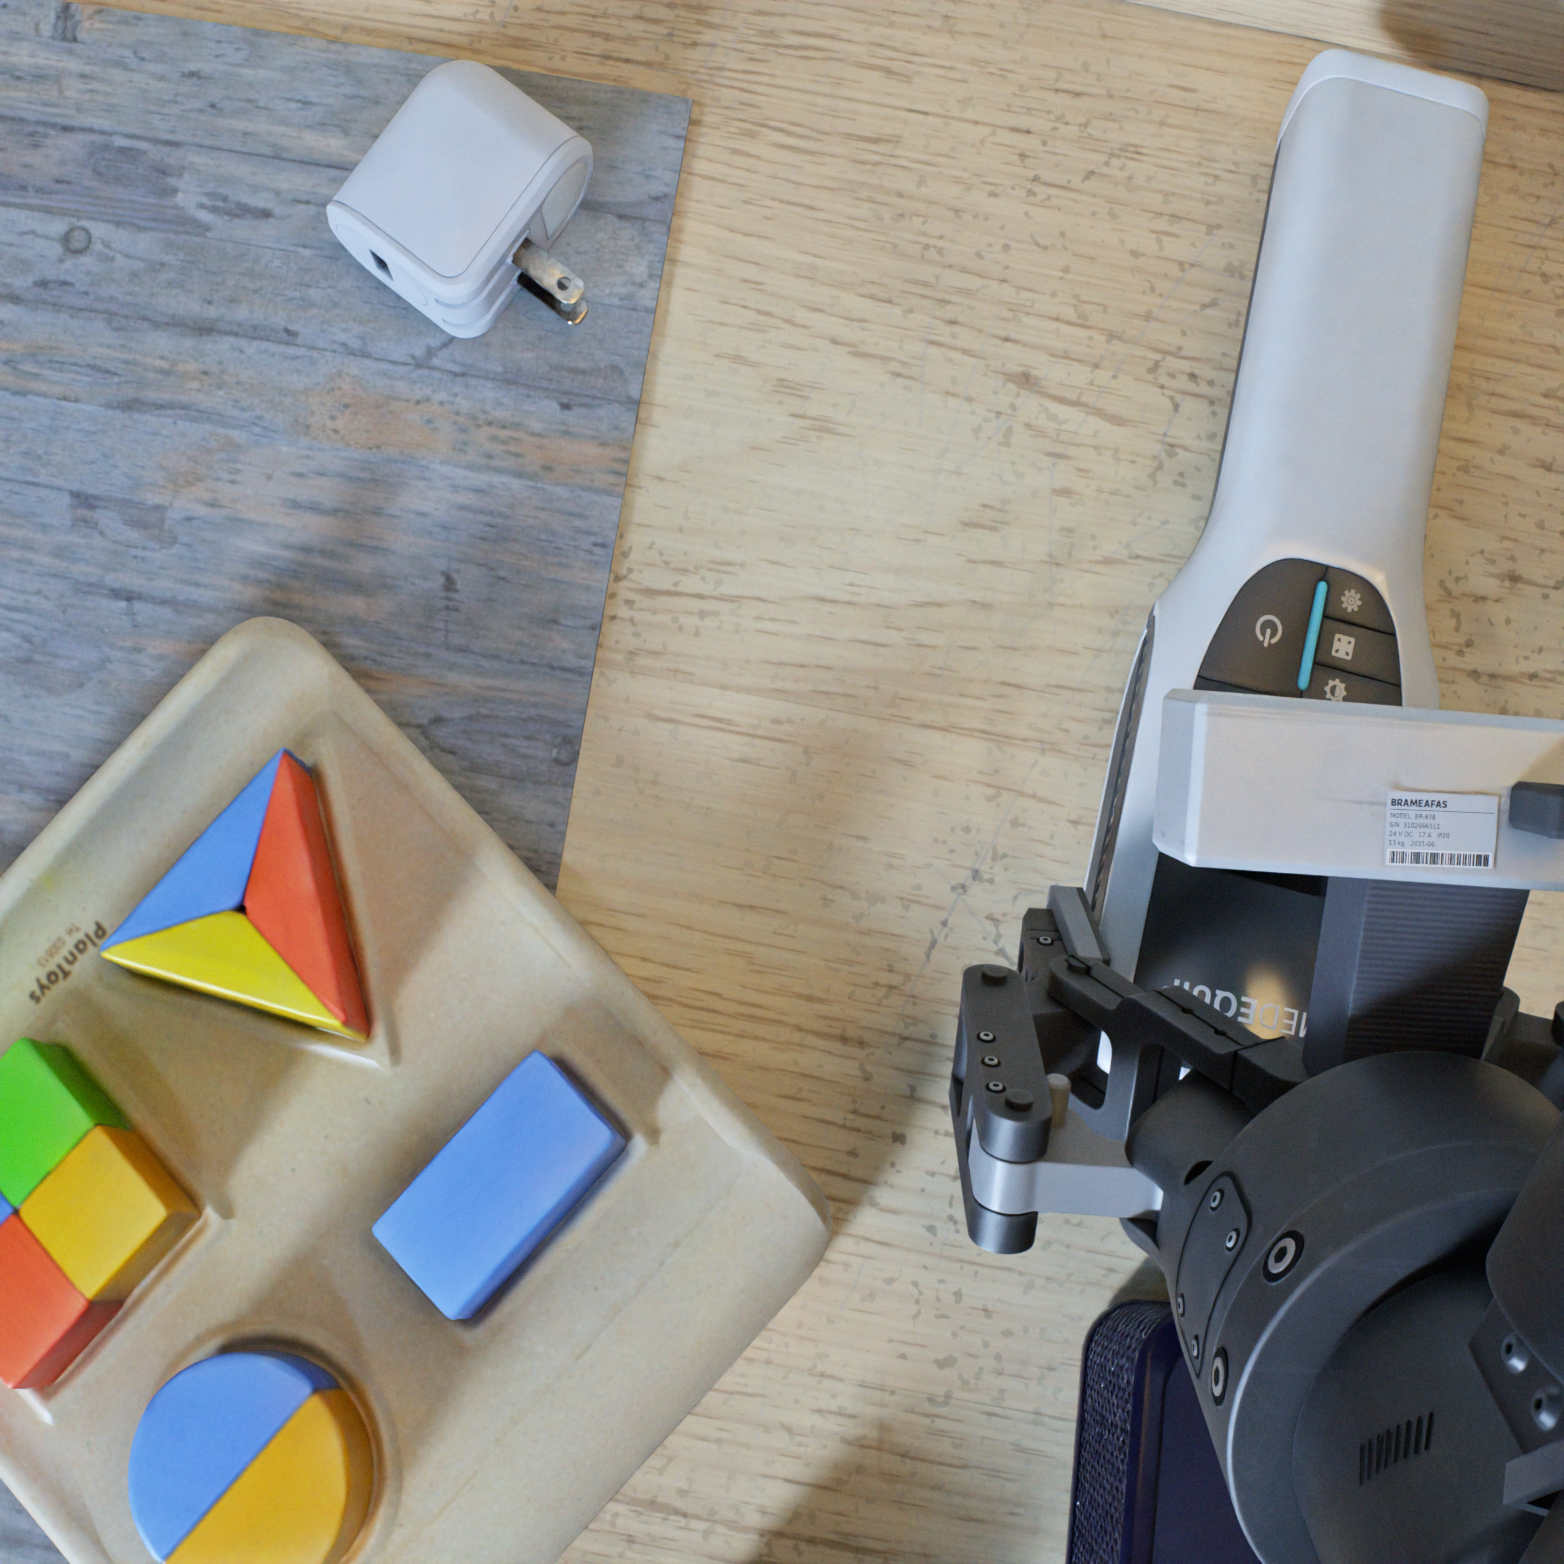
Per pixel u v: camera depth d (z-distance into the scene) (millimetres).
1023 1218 394
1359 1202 333
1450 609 539
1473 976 369
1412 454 482
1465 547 541
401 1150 504
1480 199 553
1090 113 555
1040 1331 516
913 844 531
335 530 538
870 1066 524
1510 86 557
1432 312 487
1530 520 542
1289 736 356
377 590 536
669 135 552
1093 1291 517
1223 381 546
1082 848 531
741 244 550
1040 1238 519
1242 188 553
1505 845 359
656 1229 498
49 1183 481
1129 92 556
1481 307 549
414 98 525
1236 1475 340
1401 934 365
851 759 534
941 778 533
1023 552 540
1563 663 537
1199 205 552
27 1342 476
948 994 526
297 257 547
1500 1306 287
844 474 543
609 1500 503
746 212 552
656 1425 499
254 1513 467
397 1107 506
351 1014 491
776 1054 524
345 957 502
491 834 517
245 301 546
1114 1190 393
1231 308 548
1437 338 487
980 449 544
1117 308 548
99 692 533
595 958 509
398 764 519
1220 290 549
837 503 542
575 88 553
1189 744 359
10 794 530
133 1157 487
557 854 528
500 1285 495
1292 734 356
